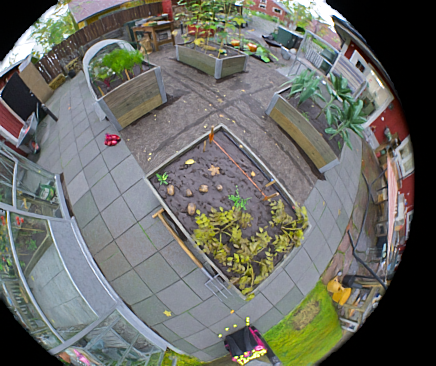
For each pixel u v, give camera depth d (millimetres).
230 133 1088
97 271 1088
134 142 1548
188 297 1026
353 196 1208
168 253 1173
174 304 1000
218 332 850
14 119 1029
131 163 1463
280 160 1425
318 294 836
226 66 1729
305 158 1423
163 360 631
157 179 1021
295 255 1089
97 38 2420
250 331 722
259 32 3925
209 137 1033
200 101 1726
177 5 2568
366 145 1549
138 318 922
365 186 1230
